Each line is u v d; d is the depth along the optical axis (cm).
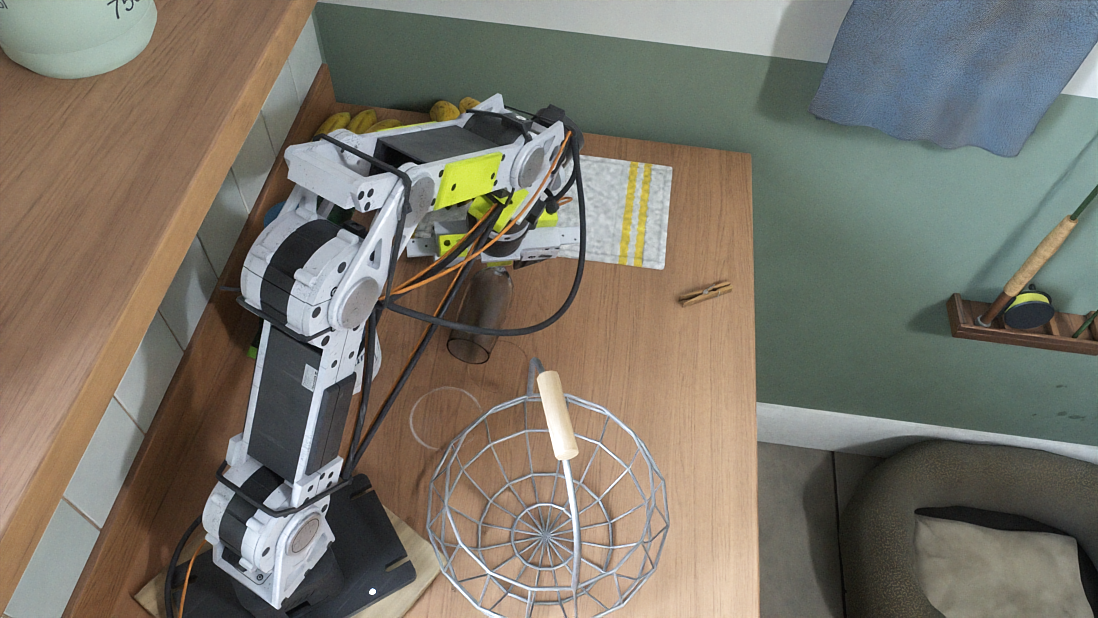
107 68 46.9
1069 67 97.4
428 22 112.9
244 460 67.0
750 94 116.1
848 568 167.0
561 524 85.4
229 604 77.1
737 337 101.1
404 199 56.8
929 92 102.3
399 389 71.5
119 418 76.2
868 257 140.6
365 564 80.1
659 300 103.8
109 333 36.9
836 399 178.8
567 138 79.0
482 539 84.4
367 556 80.5
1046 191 123.7
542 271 105.6
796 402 181.8
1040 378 163.2
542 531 84.8
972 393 170.5
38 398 34.7
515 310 101.7
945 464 169.5
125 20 45.7
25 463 32.9
